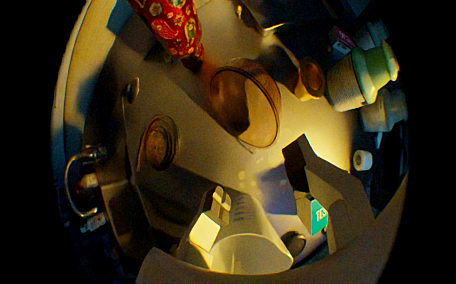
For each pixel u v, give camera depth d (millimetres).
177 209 247
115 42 129
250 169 222
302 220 180
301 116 204
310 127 202
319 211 138
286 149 51
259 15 202
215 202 71
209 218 72
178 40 127
